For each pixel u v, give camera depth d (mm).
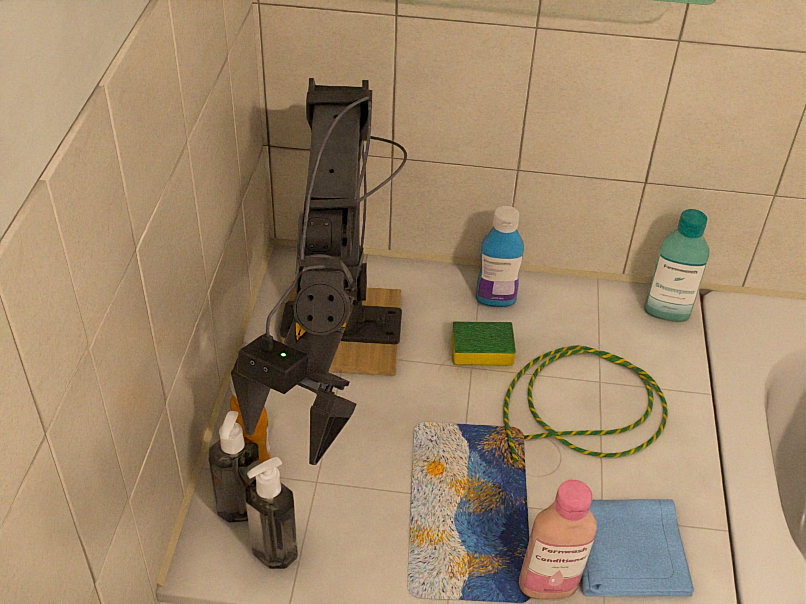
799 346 1687
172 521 1378
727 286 1772
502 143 1630
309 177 1266
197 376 1427
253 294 1723
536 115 1587
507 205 1713
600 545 1386
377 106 1611
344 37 1536
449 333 1679
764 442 1536
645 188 1656
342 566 1363
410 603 1327
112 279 1051
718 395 1600
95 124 962
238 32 1457
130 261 1104
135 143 1076
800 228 1672
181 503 1414
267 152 1698
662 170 1628
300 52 1562
